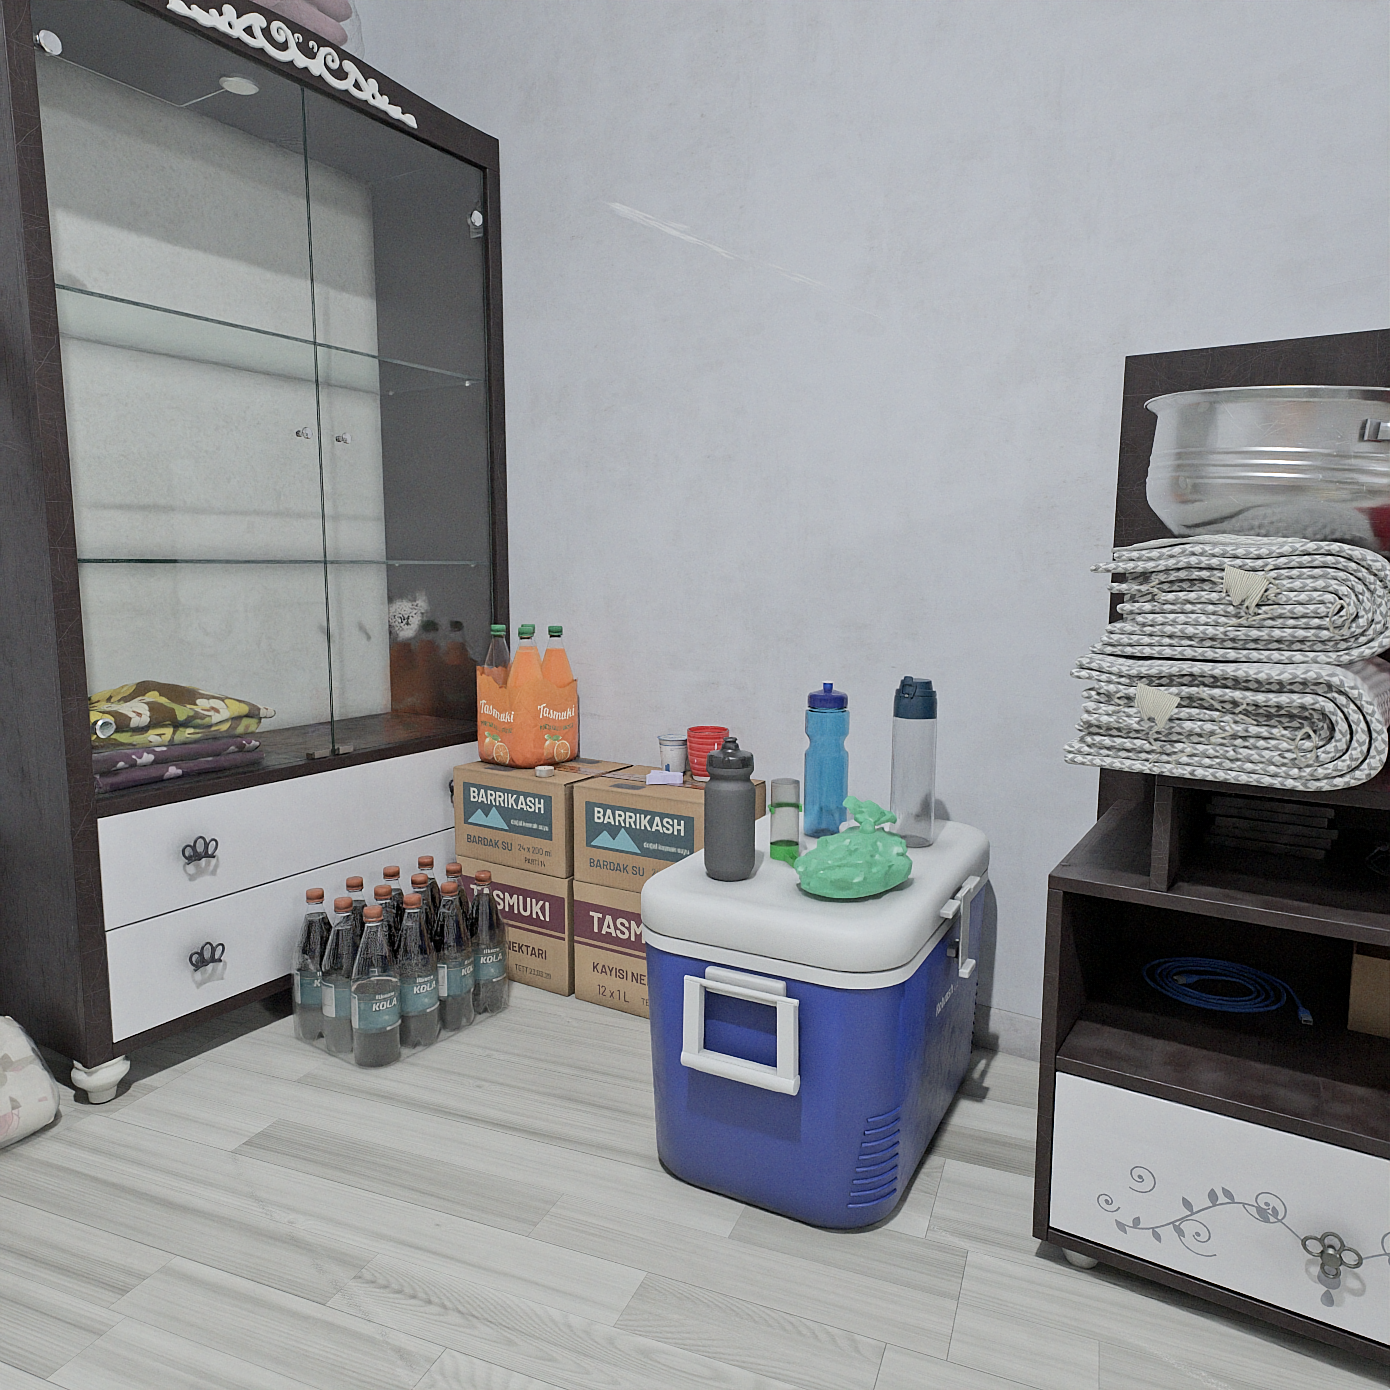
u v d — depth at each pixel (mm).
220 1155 1488
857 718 1895
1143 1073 1180
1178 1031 1287
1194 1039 1265
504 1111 1604
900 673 1840
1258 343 1477
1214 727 1060
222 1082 1694
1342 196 1423
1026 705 1726
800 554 1922
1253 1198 1121
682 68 1947
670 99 1968
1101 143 1576
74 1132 1550
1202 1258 1156
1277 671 1011
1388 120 1388
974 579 1750
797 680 1954
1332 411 1106
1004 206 1661
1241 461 1159
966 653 1771
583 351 2142
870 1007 1254
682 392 2023
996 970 1804
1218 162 1496
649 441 2077
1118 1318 1177
